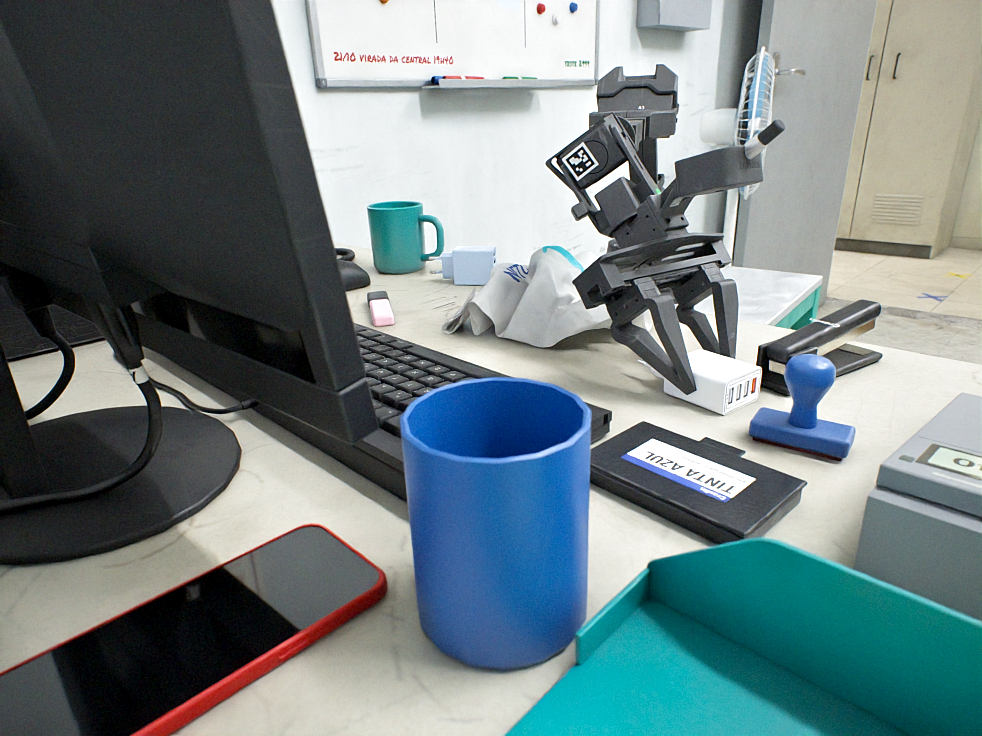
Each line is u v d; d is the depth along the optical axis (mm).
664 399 516
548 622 269
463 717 255
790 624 259
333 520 379
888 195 3980
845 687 251
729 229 2072
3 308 628
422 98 1438
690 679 263
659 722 246
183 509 384
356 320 738
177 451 435
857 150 4025
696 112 2297
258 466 440
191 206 244
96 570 346
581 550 274
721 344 529
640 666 270
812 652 256
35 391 575
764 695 256
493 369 587
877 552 310
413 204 960
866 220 4099
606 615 277
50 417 524
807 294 1122
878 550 309
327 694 267
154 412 382
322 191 1313
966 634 216
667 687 260
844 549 341
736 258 2475
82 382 591
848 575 237
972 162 4029
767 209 2492
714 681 262
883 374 548
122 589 332
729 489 368
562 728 245
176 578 337
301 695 267
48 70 242
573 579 272
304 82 1235
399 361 540
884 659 237
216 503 400
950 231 4140
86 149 253
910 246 4000
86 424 477
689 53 2176
